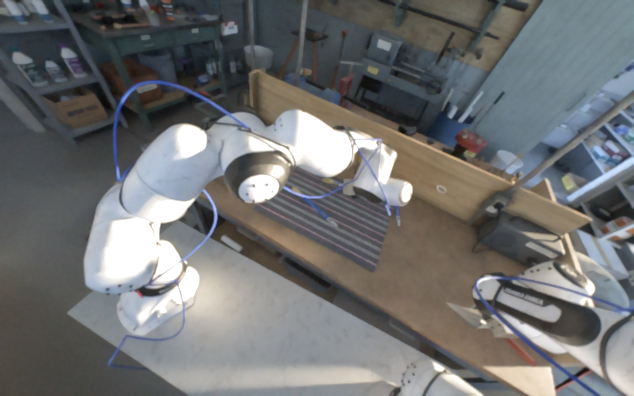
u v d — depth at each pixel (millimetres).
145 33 1843
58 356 1122
